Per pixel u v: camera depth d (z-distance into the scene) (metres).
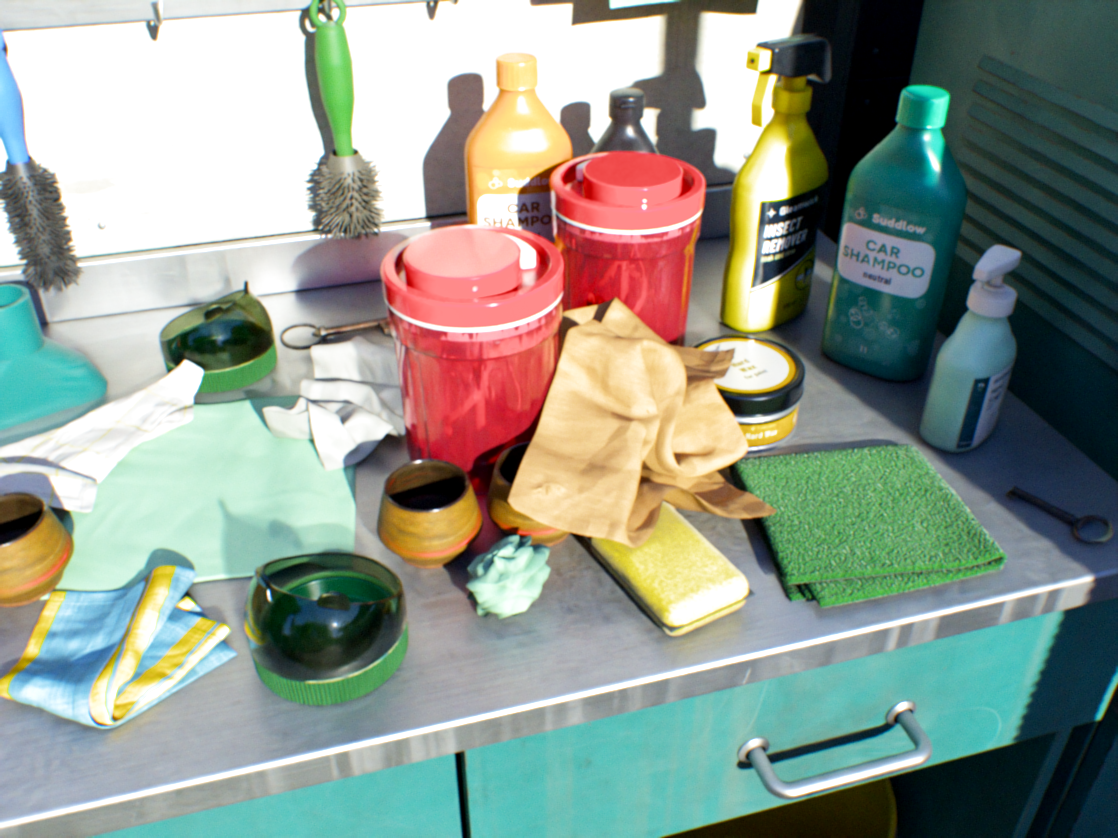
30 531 0.681
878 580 0.712
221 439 0.863
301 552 0.734
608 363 0.774
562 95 1.057
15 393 0.864
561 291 0.747
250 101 0.976
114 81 0.934
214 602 0.708
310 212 1.051
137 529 0.770
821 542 0.741
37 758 0.603
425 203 1.080
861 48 1.330
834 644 0.686
